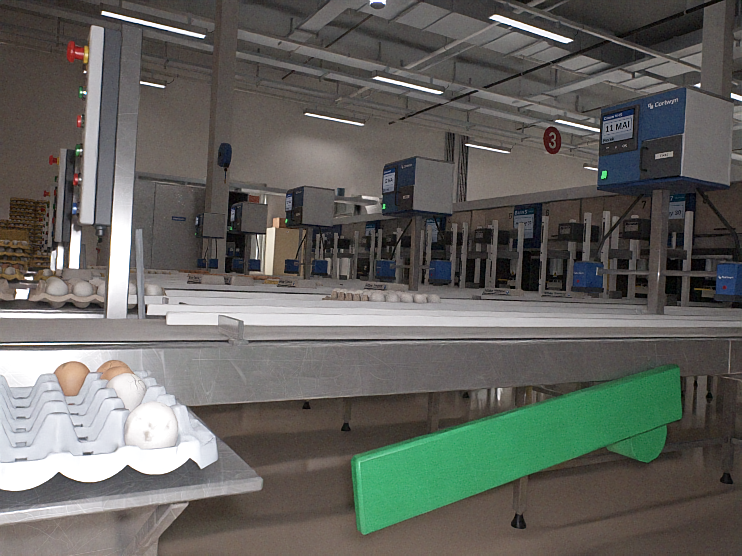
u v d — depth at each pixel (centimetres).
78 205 115.2
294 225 452.1
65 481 47.4
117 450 46.7
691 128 183.7
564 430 111.2
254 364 84.6
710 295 428.2
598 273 221.9
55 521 71.5
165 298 131.4
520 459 106.0
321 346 89.7
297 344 88.7
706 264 433.1
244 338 90.1
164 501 46.7
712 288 451.8
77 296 127.7
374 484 91.6
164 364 78.6
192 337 88.0
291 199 453.2
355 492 91.4
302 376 88.2
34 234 775.7
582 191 511.4
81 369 67.9
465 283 541.1
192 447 49.5
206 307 110.2
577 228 420.2
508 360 107.5
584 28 911.2
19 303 134.6
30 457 47.5
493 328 134.3
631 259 405.4
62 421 48.6
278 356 86.3
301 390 88.2
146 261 879.3
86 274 215.7
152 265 883.4
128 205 119.0
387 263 350.1
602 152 205.3
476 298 295.9
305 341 93.3
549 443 109.4
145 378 65.9
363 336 102.1
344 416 359.4
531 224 556.2
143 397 62.3
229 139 864.9
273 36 1009.7
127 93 118.5
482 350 104.6
